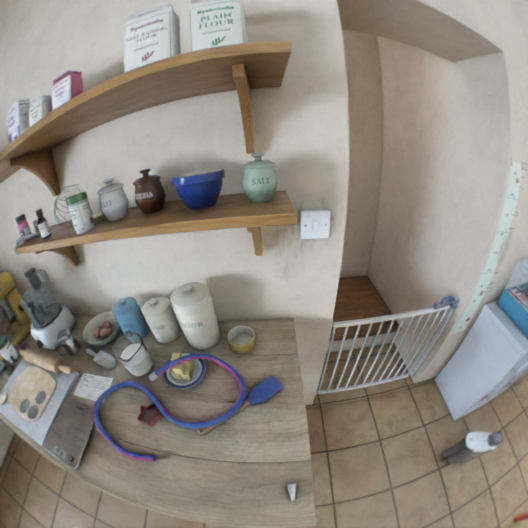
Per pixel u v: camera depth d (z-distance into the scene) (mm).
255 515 247
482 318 815
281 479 325
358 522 492
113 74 396
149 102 413
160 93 368
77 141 486
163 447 387
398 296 1555
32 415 331
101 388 517
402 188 1386
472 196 730
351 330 1555
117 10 271
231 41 288
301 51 396
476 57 373
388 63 1075
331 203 606
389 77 1141
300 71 426
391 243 1647
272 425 455
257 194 464
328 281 739
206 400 524
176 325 732
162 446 389
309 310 804
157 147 524
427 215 1136
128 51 267
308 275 727
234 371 593
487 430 646
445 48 440
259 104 476
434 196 1039
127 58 275
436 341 1030
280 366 621
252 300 781
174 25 262
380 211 1792
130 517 482
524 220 574
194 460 366
